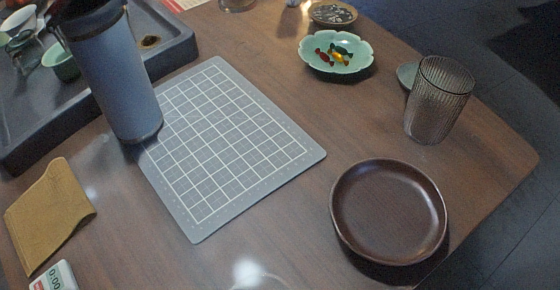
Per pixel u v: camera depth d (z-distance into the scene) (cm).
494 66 171.9
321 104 53.4
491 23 192.0
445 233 42.7
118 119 42.0
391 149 51.1
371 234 43.6
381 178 46.7
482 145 53.3
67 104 44.9
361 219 44.2
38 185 44.3
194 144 48.7
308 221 45.9
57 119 44.5
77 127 48.7
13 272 40.0
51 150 47.6
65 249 42.0
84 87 47.9
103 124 49.9
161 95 52.2
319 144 50.4
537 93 167.9
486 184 50.4
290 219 45.8
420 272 44.5
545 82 173.5
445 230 42.8
